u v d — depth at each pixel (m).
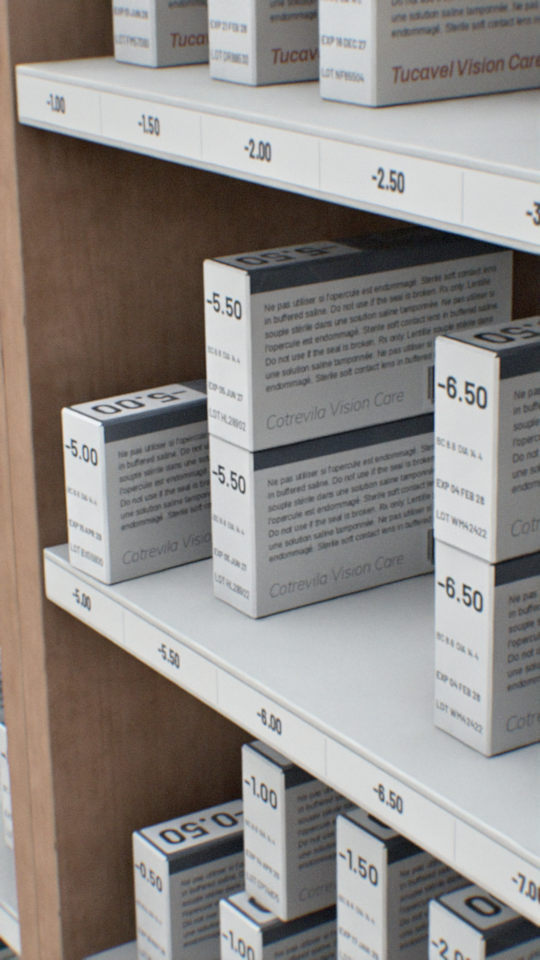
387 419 0.612
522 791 0.497
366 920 0.593
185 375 0.682
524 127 0.477
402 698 0.550
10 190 0.633
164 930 0.692
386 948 0.588
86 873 0.714
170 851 0.686
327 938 0.654
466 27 0.521
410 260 0.601
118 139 0.570
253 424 0.584
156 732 0.715
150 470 0.633
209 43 0.608
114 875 0.721
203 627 0.601
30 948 0.740
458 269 0.613
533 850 0.468
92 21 0.629
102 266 0.654
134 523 0.634
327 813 0.638
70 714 0.692
